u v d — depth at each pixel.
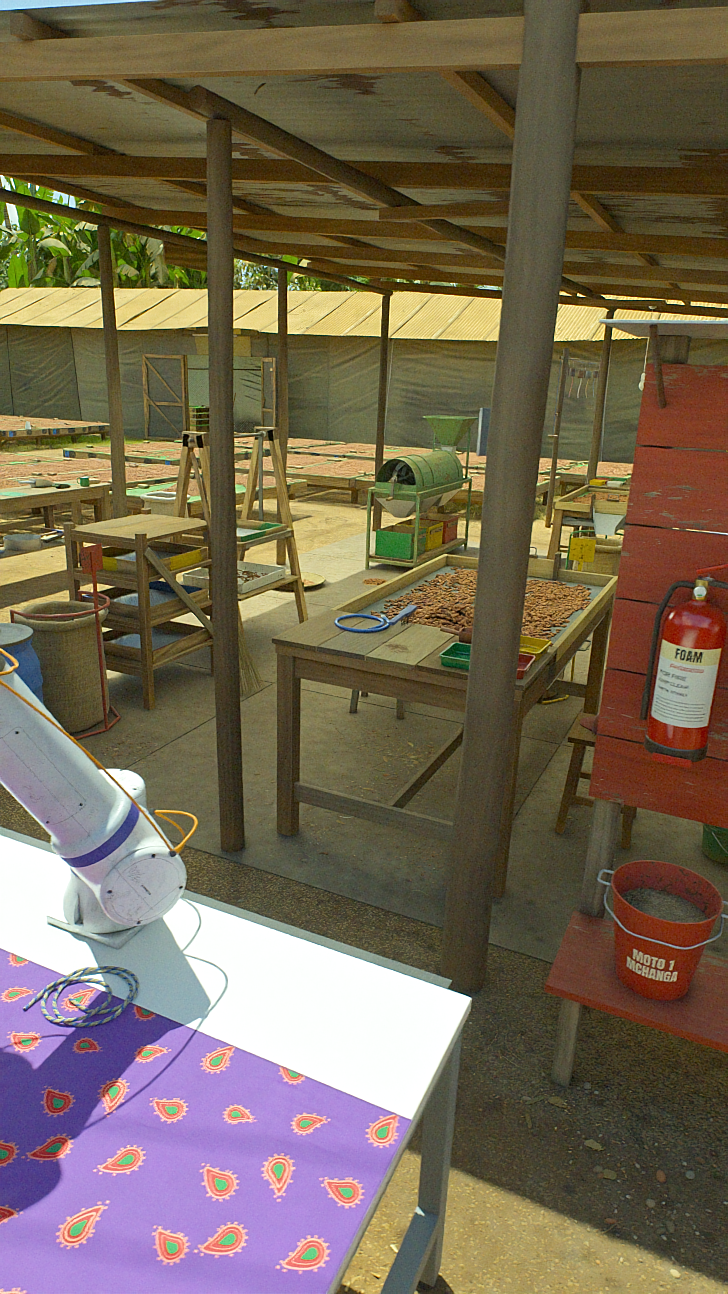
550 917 2.969
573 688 4.634
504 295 1.997
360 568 8.214
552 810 3.712
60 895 1.807
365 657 3.017
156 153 4.159
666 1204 1.947
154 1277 1.055
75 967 1.594
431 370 17.906
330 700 4.863
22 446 18.775
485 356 17.341
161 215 5.670
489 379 17.440
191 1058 1.393
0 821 3.454
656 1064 2.348
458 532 10.375
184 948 1.658
